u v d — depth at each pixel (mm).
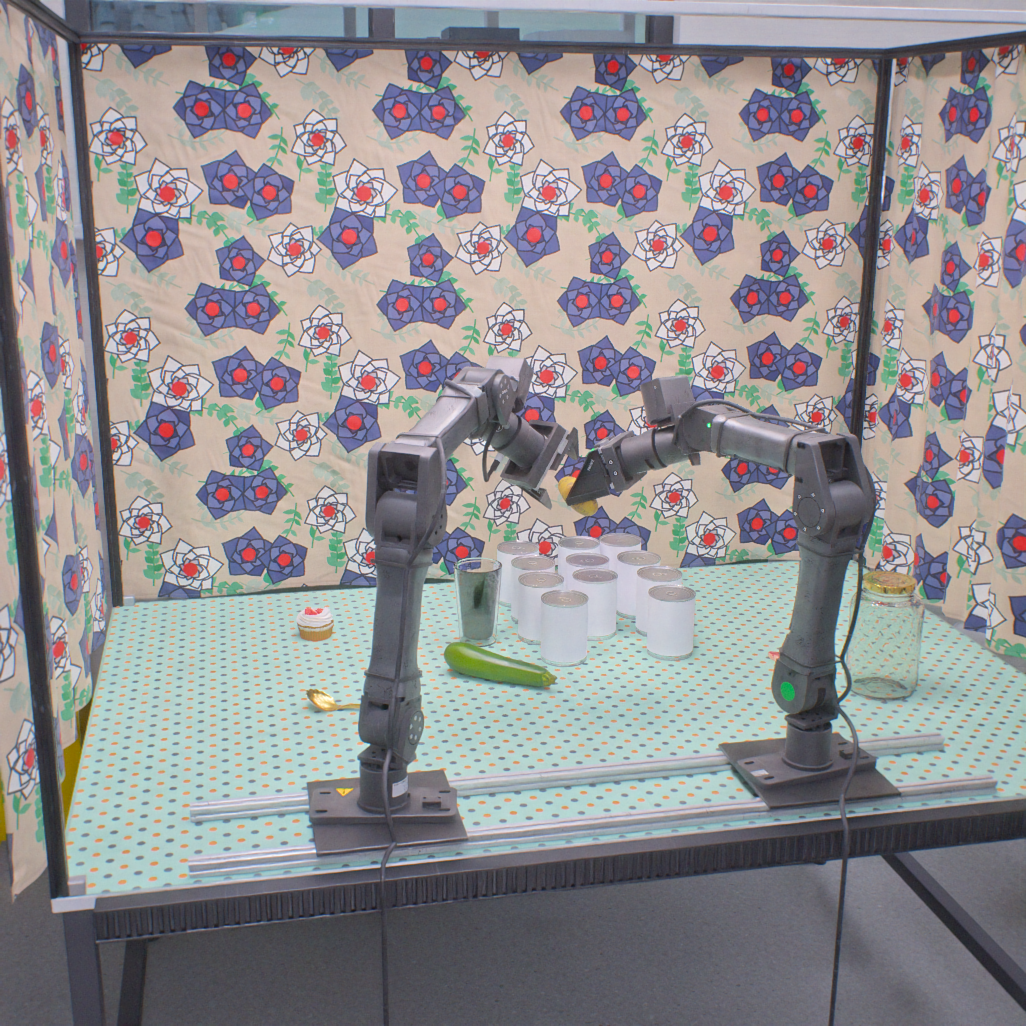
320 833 1639
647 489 2703
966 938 2349
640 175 2534
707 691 2132
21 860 1553
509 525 2669
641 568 2388
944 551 2500
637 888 2869
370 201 2432
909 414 2580
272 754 1906
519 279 2536
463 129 2437
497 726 2001
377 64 2371
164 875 1593
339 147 2402
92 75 2274
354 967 2591
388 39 2326
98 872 1598
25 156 1815
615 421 2661
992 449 2310
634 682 2166
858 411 2712
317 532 2595
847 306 2680
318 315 2480
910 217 2545
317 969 2584
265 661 2243
